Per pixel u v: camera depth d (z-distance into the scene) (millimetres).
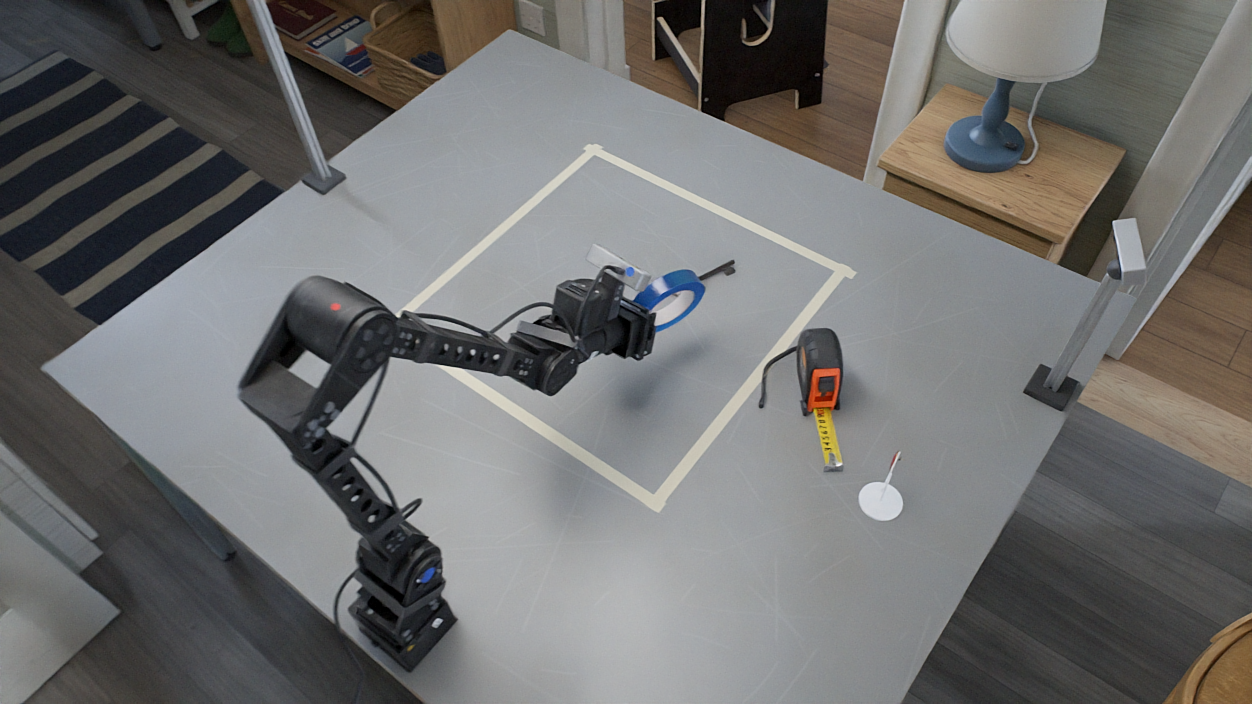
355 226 1683
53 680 1932
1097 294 1214
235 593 2028
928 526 1265
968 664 1854
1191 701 1373
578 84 1904
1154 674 1824
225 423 1431
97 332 1559
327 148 2934
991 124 1672
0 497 1822
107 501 2187
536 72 1936
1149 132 1694
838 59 3075
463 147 1801
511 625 1211
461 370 1470
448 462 1367
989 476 1307
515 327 1518
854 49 3104
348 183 1755
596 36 2518
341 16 3063
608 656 1179
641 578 1241
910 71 1910
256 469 1377
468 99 1892
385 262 1624
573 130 1815
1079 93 1729
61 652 1918
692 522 1287
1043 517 2038
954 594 1205
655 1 2956
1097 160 1703
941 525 1265
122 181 2880
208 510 1339
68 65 3274
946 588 1211
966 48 1513
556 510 1310
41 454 2279
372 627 1147
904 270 1549
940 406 1382
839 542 1258
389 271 1610
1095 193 1652
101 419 1448
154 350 1528
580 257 1607
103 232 2744
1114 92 1687
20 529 1695
